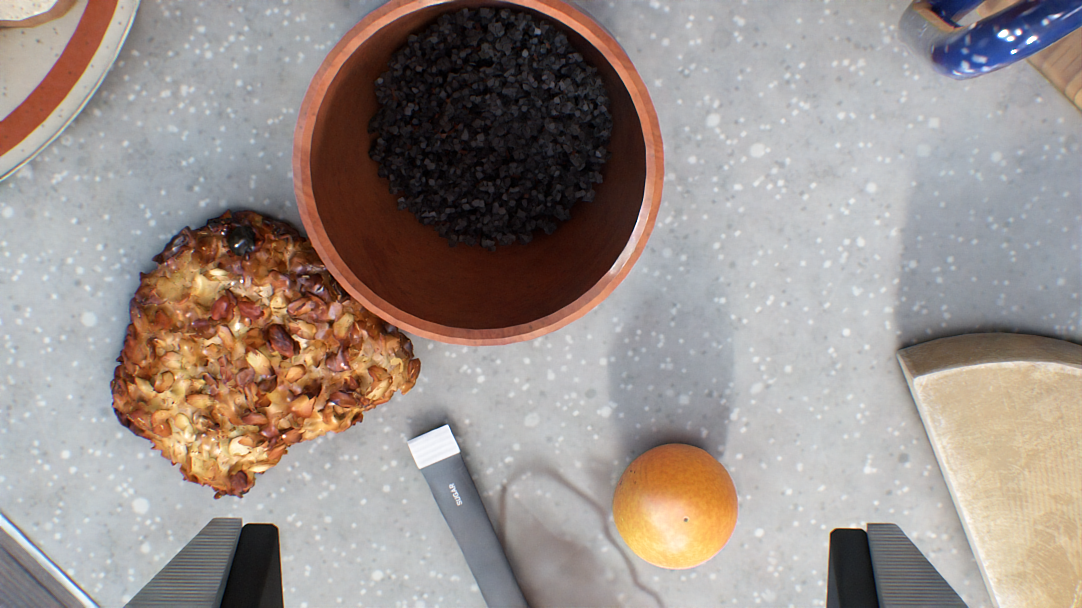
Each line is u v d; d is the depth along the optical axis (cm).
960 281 61.6
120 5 58.8
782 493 63.2
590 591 64.1
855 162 61.0
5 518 64.4
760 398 62.6
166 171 61.8
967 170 60.9
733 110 60.8
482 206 59.0
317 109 53.9
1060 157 60.7
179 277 60.7
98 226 62.2
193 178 61.8
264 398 61.2
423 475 63.5
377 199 58.8
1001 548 60.2
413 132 60.7
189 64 61.1
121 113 61.5
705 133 61.0
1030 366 59.1
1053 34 46.4
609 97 58.6
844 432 62.8
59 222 62.2
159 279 60.8
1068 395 59.3
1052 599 60.5
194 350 61.1
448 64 58.3
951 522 63.3
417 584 64.3
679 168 61.2
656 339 62.4
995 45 46.8
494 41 59.3
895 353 62.2
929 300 61.8
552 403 62.9
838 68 60.4
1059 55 58.5
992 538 60.2
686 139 61.0
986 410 59.4
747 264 61.8
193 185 61.9
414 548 64.1
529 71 59.0
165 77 61.2
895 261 61.6
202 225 62.1
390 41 57.6
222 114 61.4
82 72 59.2
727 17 60.2
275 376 60.9
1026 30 46.4
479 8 58.3
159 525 64.2
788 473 63.1
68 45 59.2
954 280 61.6
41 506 64.2
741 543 63.6
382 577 64.3
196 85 61.2
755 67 60.5
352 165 58.0
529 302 56.4
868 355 62.2
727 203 61.4
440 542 64.0
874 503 63.2
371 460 63.5
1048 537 60.1
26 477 64.0
